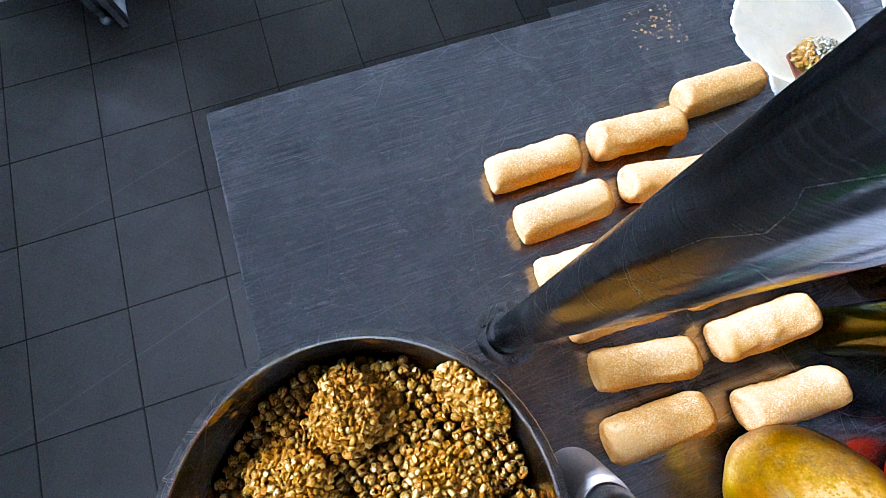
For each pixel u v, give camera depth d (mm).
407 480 307
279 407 336
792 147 57
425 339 319
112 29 1474
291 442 324
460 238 442
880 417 403
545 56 498
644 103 484
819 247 62
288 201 451
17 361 1197
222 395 307
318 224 445
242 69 1438
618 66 496
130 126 1382
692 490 386
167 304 1241
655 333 420
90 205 1314
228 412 323
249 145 466
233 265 1272
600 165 464
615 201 454
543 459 302
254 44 1464
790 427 346
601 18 512
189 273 1264
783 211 62
